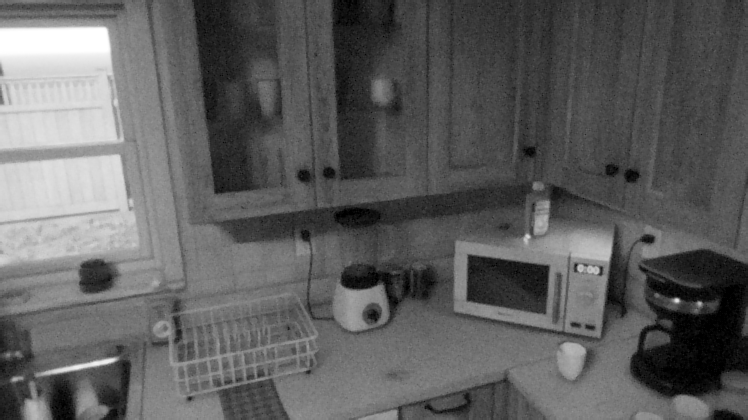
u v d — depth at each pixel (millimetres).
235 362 1682
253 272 1927
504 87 1725
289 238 1940
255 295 1939
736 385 1307
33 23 1652
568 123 1714
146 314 1823
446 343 1760
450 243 2181
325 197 1616
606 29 1516
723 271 1430
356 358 1688
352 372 1618
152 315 1749
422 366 1640
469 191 2146
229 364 1672
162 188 1738
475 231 1927
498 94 1724
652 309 1470
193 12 1367
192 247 1829
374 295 1828
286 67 1477
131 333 1823
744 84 1171
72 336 1760
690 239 1710
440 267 2179
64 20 1677
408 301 2046
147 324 1834
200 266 1856
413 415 1586
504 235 1882
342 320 1840
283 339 1805
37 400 1495
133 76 1737
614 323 1859
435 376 1590
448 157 1723
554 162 1794
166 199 1751
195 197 1486
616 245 2009
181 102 1409
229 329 1875
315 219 1954
